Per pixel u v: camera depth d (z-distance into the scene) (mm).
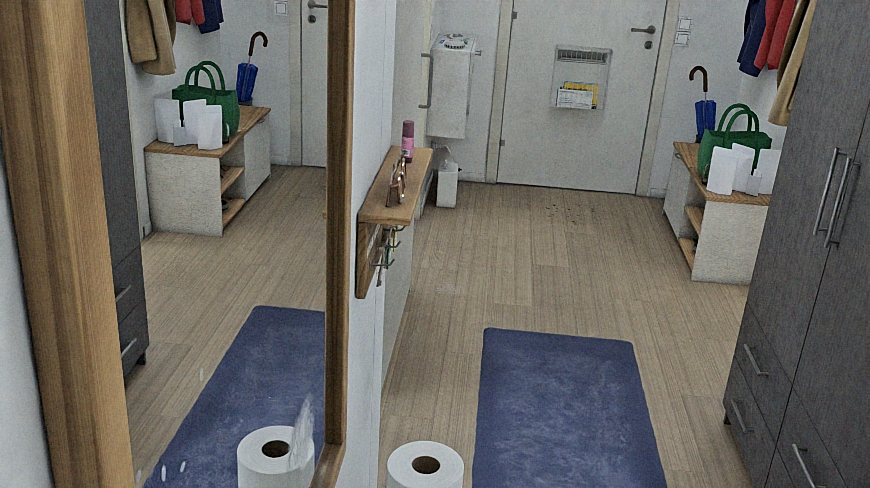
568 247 4599
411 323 3715
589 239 4721
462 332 3670
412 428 3013
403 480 1177
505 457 2885
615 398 3258
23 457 346
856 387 2048
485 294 4018
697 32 5010
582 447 2962
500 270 4275
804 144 2540
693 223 4366
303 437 854
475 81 5246
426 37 4403
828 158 2348
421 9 3378
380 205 1186
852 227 2153
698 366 3527
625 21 5022
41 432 359
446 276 4173
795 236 2545
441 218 4875
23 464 347
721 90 5132
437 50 4594
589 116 5269
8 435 334
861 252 2088
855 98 2206
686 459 2944
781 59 4030
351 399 1273
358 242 1169
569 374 3398
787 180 2658
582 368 3446
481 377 3343
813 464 2260
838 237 2233
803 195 2510
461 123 4744
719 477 2864
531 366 3436
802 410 2368
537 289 4101
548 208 5131
